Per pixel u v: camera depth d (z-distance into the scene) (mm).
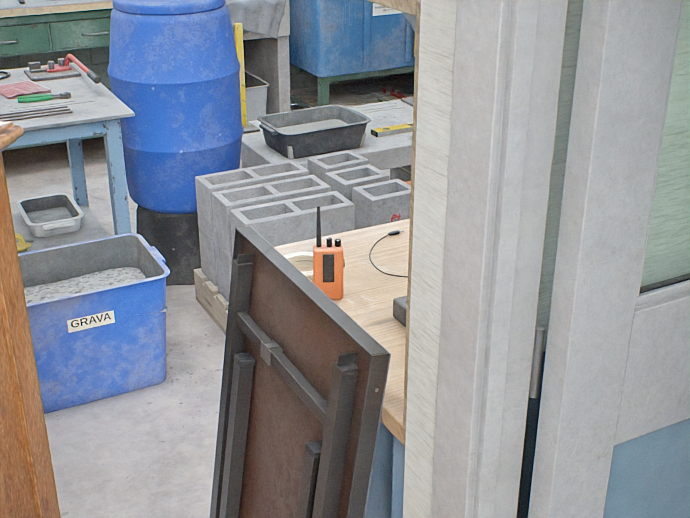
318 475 1533
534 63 995
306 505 1582
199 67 3341
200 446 2748
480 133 1024
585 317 1108
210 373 3111
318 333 1577
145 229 3684
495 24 962
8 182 4751
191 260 3670
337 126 3685
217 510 1983
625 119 1015
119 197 3190
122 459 2692
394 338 1627
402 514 1478
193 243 3646
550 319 1135
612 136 1016
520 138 1010
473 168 1049
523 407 1199
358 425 1475
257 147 3810
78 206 3664
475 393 1147
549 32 989
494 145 1012
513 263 1076
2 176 1692
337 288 1745
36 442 1896
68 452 2721
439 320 1193
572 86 1138
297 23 5408
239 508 1958
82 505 2511
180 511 2489
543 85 1012
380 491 1635
